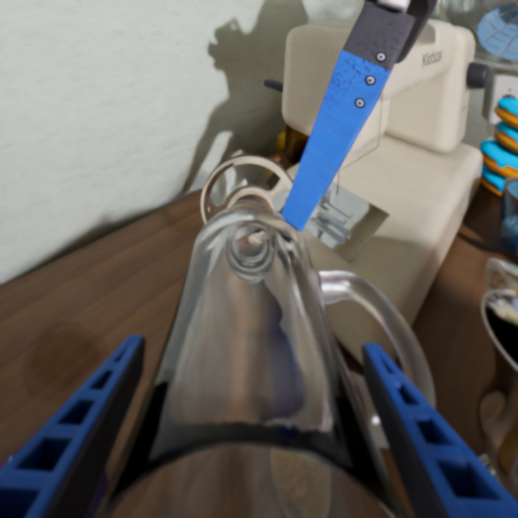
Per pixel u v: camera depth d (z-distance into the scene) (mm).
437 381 230
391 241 273
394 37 103
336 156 105
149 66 391
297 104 280
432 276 288
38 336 247
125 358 78
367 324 221
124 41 365
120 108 370
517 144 444
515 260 345
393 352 221
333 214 287
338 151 105
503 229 323
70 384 218
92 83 344
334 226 286
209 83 462
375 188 350
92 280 297
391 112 480
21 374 222
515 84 867
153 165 409
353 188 348
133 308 273
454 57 414
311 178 108
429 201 332
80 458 55
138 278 301
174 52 414
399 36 103
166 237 354
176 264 319
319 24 295
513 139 450
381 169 391
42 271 304
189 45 430
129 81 374
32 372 224
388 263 250
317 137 109
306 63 271
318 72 261
